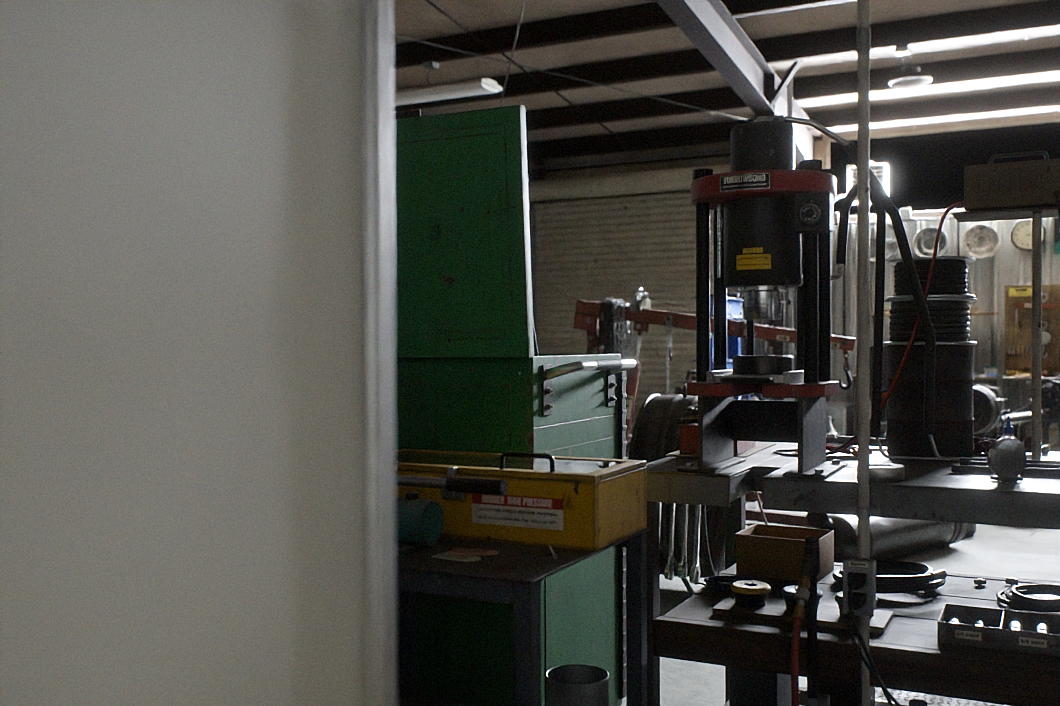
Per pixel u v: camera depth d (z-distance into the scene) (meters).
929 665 2.090
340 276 0.875
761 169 2.215
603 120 10.734
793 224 2.301
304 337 0.831
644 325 7.059
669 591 4.956
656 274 11.668
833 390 2.322
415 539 1.914
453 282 2.473
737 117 10.367
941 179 10.480
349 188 0.886
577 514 1.955
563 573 2.580
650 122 11.381
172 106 0.701
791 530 2.916
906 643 2.163
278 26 0.801
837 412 10.217
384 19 0.904
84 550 0.636
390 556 0.910
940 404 2.521
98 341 0.645
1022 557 5.697
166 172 0.696
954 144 10.420
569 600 2.613
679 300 11.563
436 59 9.116
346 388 0.883
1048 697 1.993
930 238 10.313
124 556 0.664
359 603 0.901
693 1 7.373
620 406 2.902
